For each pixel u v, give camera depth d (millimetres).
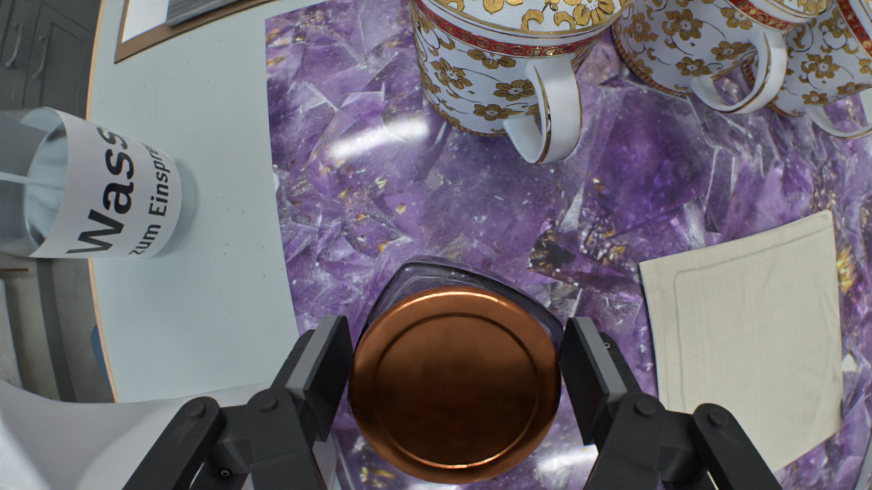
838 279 197
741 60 142
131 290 203
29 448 52
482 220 200
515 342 96
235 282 202
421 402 97
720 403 192
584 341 99
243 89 203
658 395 198
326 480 151
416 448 96
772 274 192
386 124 201
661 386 194
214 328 202
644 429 68
